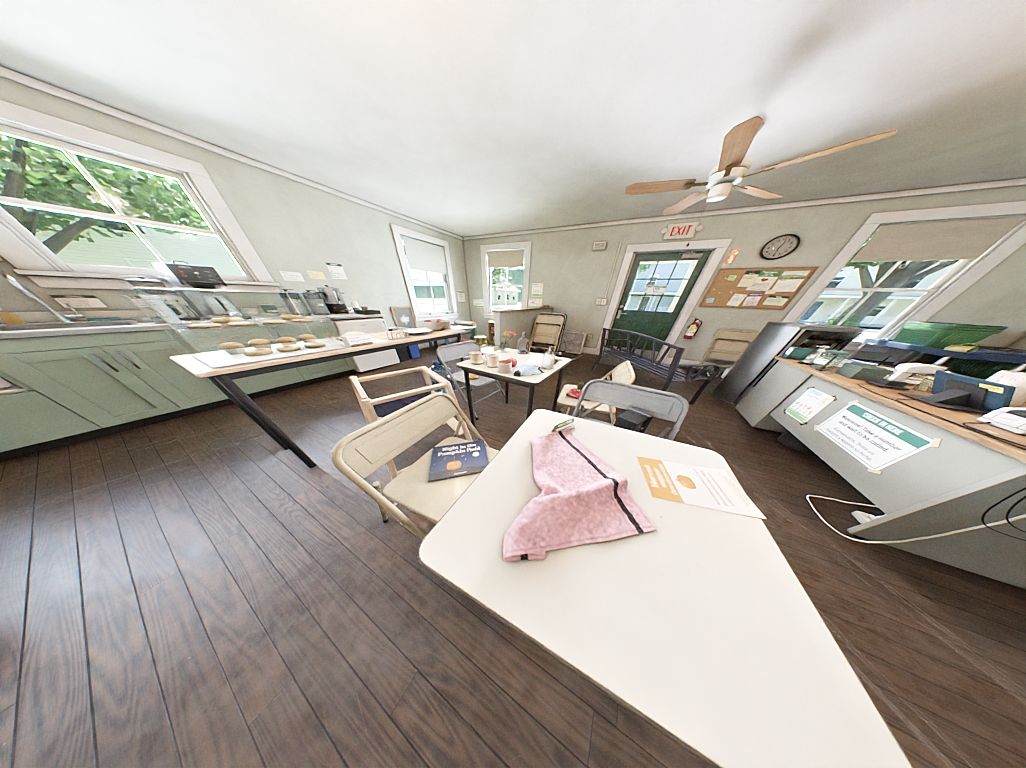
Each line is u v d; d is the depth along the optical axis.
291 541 0.857
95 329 1.229
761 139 1.368
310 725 0.496
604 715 0.522
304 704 0.521
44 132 1.199
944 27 0.800
